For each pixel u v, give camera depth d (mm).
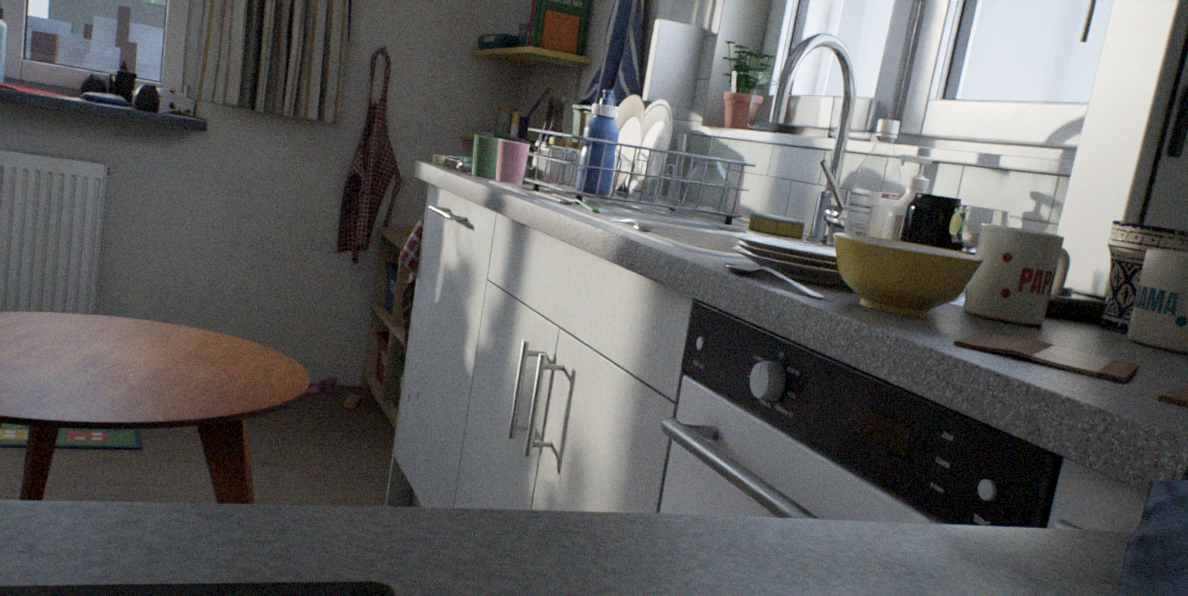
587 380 1663
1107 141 1355
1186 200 1338
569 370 1737
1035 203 1638
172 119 3511
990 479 867
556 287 1827
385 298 4036
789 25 2556
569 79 3566
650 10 3009
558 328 1801
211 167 3767
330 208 3926
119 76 3638
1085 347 1057
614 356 1575
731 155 2503
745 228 2083
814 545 372
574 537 342
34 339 2184
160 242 3760
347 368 4056
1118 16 1360
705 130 2612
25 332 2226
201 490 2839
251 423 3454
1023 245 1149
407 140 3970
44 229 3523
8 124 3543
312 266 3945
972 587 358
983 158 1732
